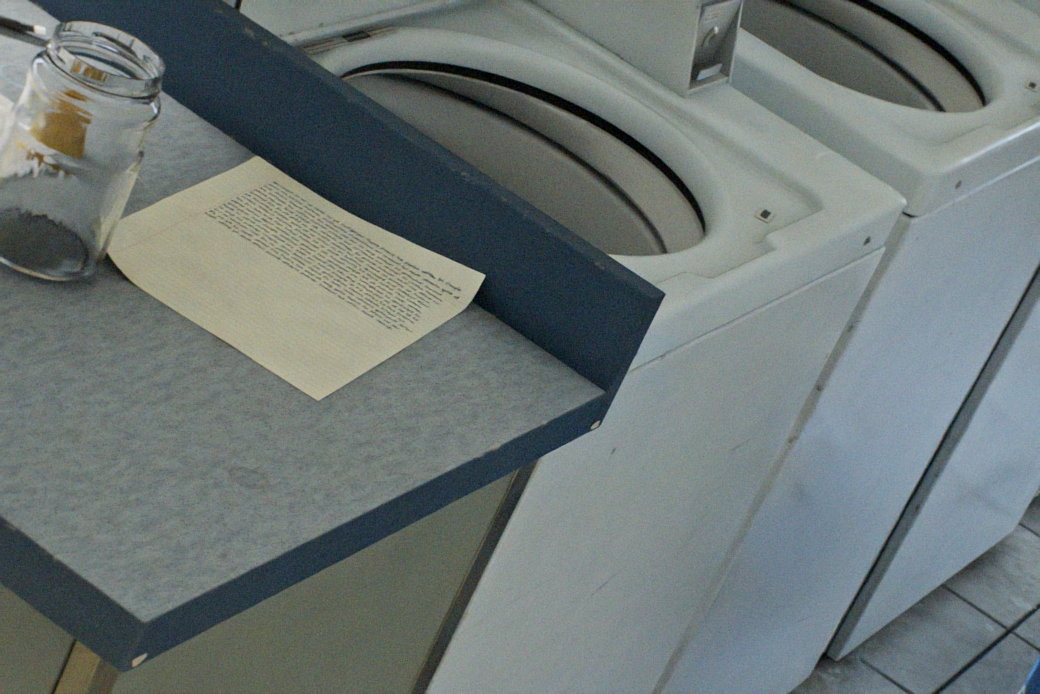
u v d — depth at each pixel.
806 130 3.080
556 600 2.699
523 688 2.772
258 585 1.964
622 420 2.557
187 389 2.098
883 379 3.336
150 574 1.889
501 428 2.233
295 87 2.428
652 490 2.757
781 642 3.680
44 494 1.917
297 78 2.426
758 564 3.334
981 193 3.225
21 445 1.954
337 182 2.429
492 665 2.647
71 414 2.010
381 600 2.301
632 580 2.876
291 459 2.075
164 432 2.038
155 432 2.033
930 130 3.175
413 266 2.395
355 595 2.246
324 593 2.188
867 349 3.192
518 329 2.379
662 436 2.685
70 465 1.957
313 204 2.422
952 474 3.949
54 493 1.922
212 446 2.048
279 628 2.151
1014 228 3.461
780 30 3.608
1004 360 3.819
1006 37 3.519
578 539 2.648
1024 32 3.538
